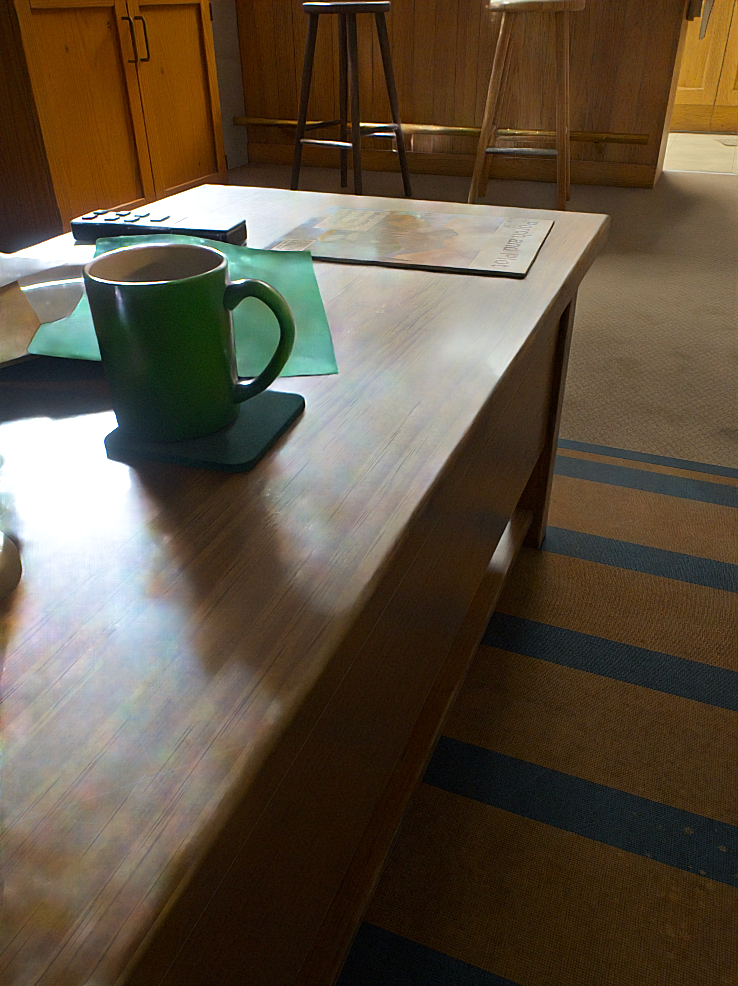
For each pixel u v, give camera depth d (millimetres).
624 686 914
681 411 1516
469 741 850
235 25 3507
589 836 753
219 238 819
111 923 229
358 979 647
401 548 389
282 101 3608
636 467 1331
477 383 540
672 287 2143
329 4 2647
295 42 3455
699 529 1176
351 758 502
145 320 415
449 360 574
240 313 617
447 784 804
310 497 421
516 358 578
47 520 406
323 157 3654
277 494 424
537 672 935
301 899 464
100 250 753
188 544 386
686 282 2177
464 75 3260
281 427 477
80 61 2198
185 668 315
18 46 2005
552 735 855
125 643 328
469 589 759
